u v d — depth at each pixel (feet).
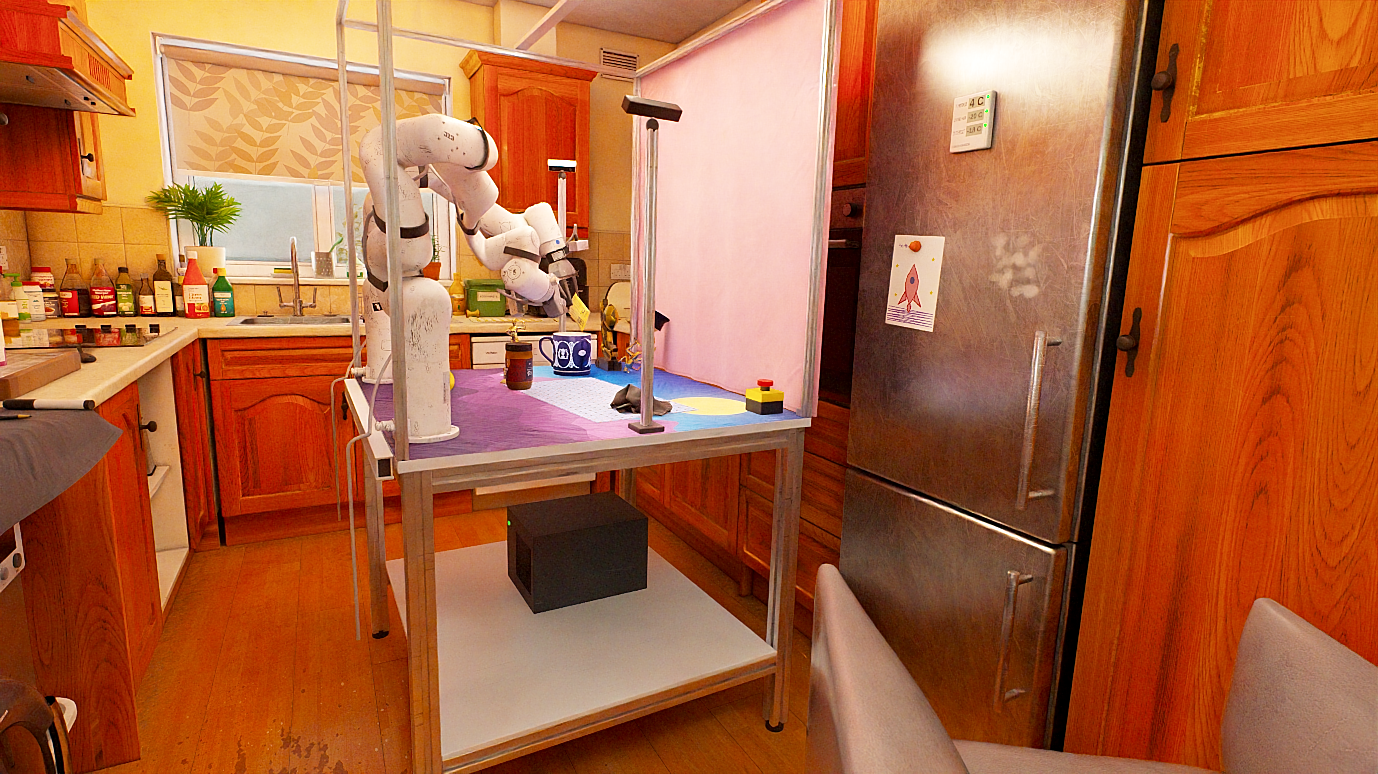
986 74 4.518
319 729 5.705
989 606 4.720
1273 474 3.463
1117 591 4.182
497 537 9.778
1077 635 4.552
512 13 10.946
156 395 7.491
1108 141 3.873
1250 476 3.550
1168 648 3.947
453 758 4.411
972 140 4.573
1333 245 3.211
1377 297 3.087
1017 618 4.530
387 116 3.624
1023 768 3.227
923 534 5.215
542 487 11.249
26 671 3.333
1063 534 4.285
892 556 5.517
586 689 5.089
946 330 4.919
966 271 4.740
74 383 4.730
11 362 4.691
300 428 9.199
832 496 6.525
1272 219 3.425
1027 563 4.443
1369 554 3.158
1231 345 3.593
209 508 8.794
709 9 11.074
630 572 6.582
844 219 6.160
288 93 10.422
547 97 10.879
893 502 5.475
